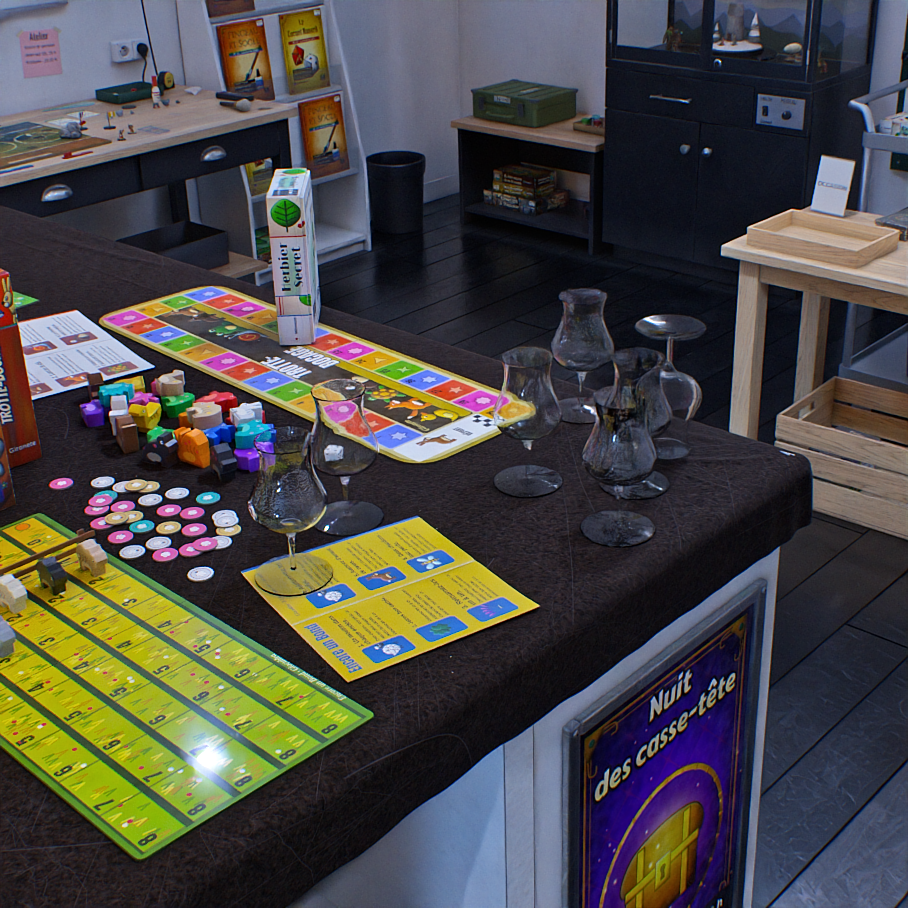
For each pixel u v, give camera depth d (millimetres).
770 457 1343
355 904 1350
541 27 5870
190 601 1138
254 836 885
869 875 2419
